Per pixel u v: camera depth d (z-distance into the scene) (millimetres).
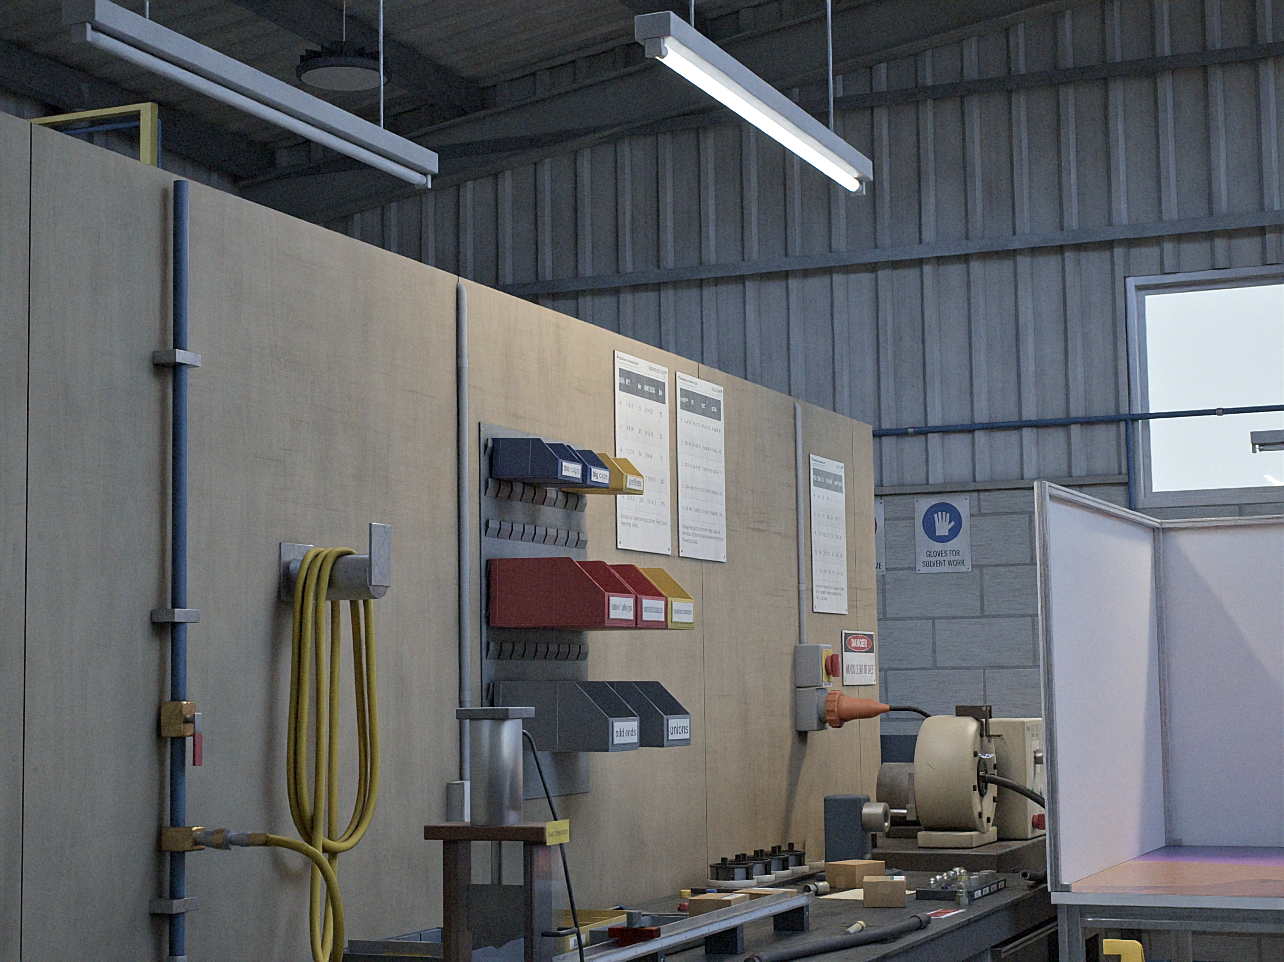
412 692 3692
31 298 2810
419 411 3767
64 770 2823
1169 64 8266
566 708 3885
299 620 3278
